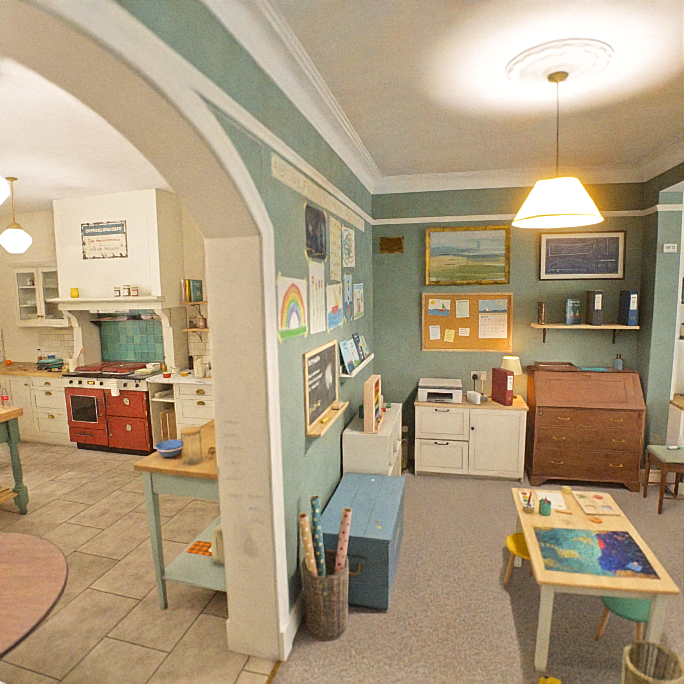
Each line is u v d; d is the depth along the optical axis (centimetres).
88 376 471.7
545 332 418.4
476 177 409.9
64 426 497.0
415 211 432.9
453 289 434.1
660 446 352.1
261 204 177.5
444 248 430.0
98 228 467.1
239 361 191.9
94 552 297.7
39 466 448.0
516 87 227.9
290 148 215.5
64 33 88.7
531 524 235.0
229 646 214.5
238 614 210.0
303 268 238.3
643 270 387.7
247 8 152.1
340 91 233.3
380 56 196.6
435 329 441.8
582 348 412.8
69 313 494.3
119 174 386.9
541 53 187.5
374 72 212.1
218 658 209.4
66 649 211.2
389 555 239.2
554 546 213.3
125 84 111.8
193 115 130.2
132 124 131.1
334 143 289.4
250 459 196.9
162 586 240.5
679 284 363.1
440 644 216.7
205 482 223.7
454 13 163.2
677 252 357.6
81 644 215.1
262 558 202.4
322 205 270.8
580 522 234.6
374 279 451.0
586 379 385.6
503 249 417.3
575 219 222.6
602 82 218.7
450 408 402.1
